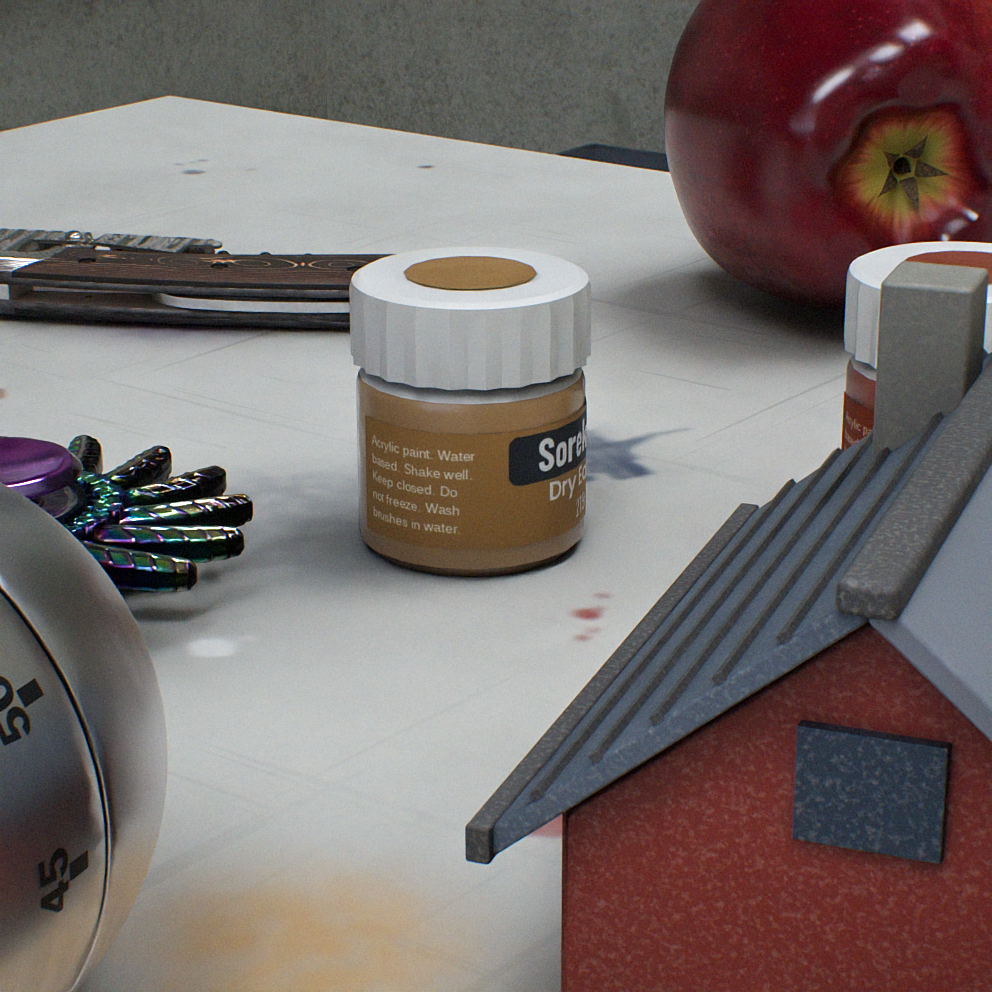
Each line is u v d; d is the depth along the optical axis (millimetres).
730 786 202
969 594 197
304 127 653
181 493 351
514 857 272
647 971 210
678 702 198
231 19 2668
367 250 528
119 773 214
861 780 196
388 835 277
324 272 468
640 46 2541
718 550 265
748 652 197
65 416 421
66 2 2474
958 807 195
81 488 347
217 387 436
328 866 270
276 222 553
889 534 195
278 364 449
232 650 326
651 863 207
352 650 326
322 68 2803
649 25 2528
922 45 431
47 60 2469
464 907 262
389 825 279
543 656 324
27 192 582
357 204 569
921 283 239
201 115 669
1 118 2436
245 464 397
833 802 197
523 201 571
